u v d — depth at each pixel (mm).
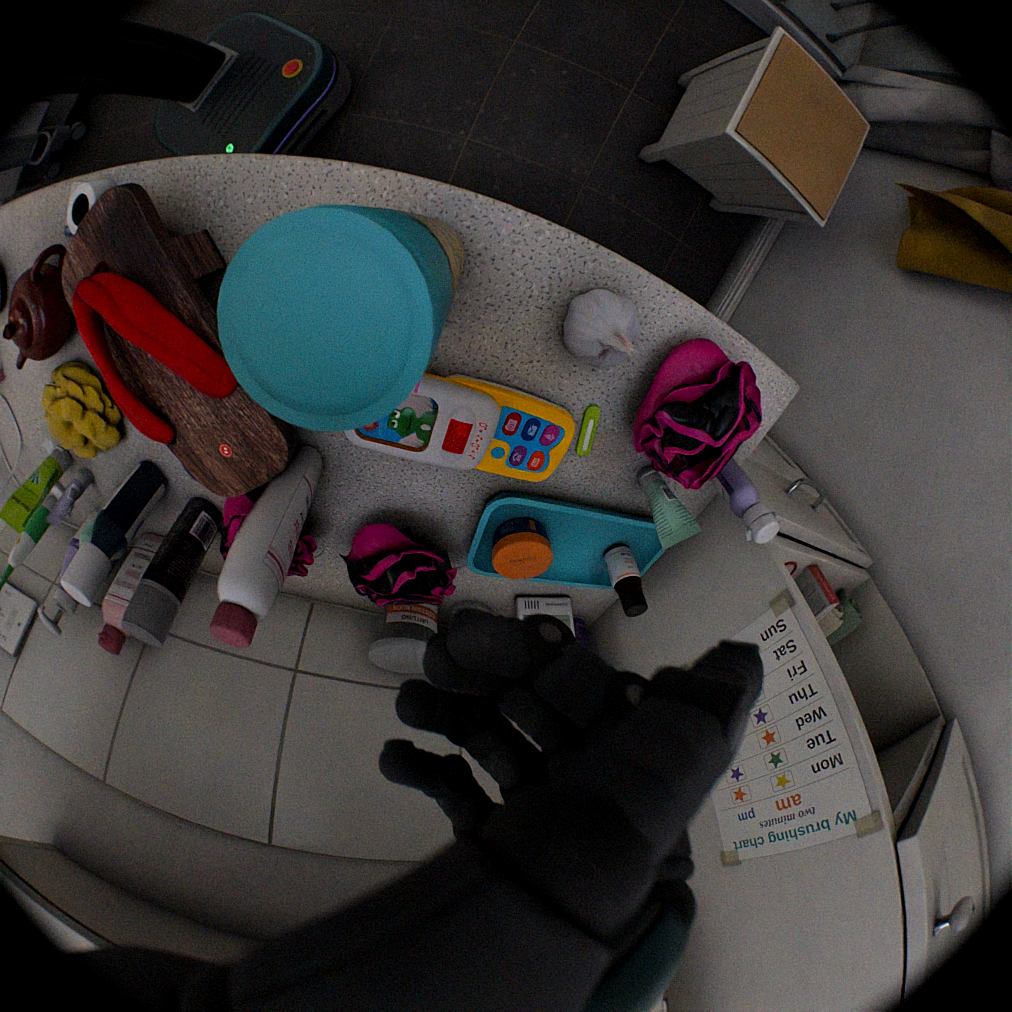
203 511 281
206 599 354
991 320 177
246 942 109
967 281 194
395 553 290
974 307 207
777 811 178
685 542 385
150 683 251
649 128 582
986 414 225
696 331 228
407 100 513
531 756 88
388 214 63
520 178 699
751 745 231
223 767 240
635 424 242
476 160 657
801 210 430
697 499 351
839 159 292
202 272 140
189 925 89
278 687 331
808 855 132
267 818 226
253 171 124
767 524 237
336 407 76
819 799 152
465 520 345
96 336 107
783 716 214
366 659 402
